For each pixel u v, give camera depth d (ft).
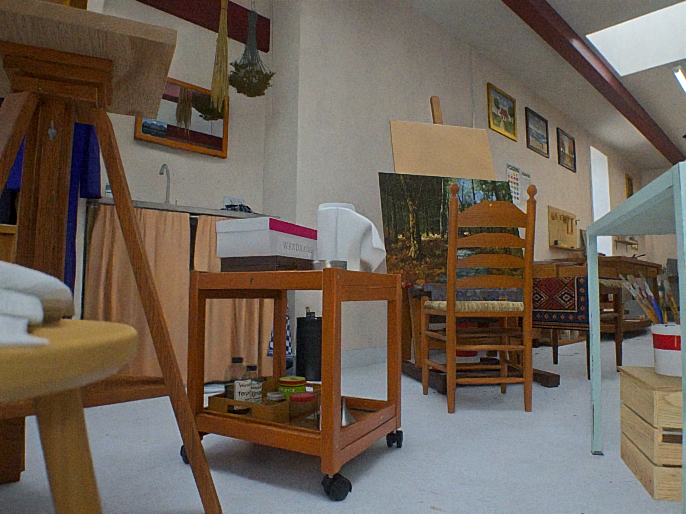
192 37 9.166
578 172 20.333
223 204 9.462
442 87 13.075
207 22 9.289
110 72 2.920
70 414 0.977
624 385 4.174
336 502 3.415
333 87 10.087
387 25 11.523
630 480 3.720
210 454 4.414
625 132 21.641
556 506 3.299
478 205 6.007
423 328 7.262
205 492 2.977
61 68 2.777
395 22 11.759
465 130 10.242
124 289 6.890
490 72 15.145
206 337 7.484
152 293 2.982
